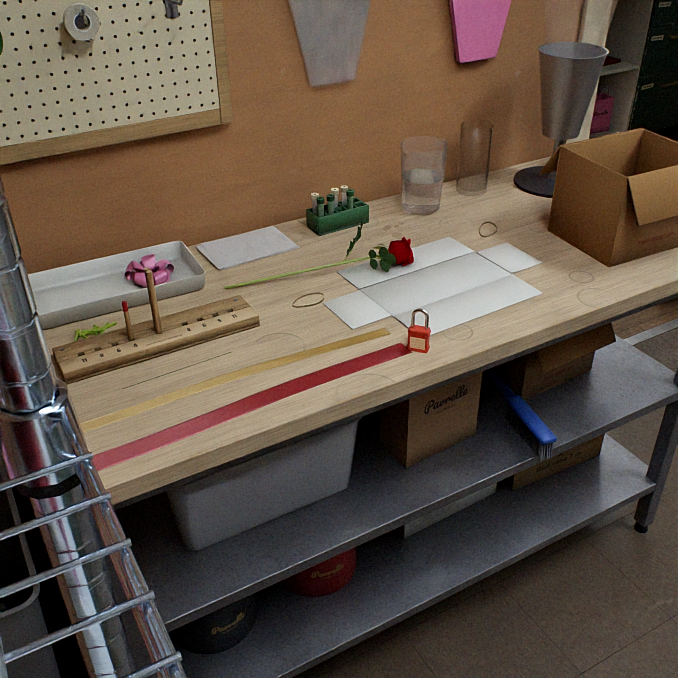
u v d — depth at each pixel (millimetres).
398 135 1885
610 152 1721
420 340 1350
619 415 1802
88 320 1468
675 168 1542
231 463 1251
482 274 1591
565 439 1735
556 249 1684
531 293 1525
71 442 315
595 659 1853
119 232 1647
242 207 1766
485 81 1937
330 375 1311
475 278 1578
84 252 1629
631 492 2035
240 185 1736
